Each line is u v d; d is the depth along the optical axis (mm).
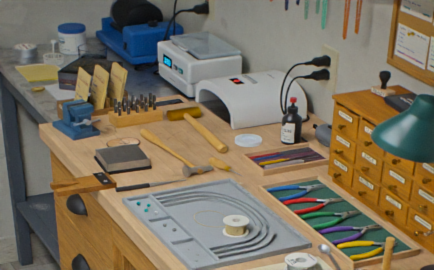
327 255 1952
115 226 2213
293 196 2140
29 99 2823
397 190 1990
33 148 3392
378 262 1922
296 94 2508
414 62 2121
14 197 3403
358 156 2087
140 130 2442
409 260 1936
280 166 2275
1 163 3378
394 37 2159
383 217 2081
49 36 3195
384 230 2028
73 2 3163
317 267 1908
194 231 2026
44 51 3130
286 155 2339
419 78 2111
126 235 2159
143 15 3031
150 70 2982
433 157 1655
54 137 2442
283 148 2358
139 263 2128
